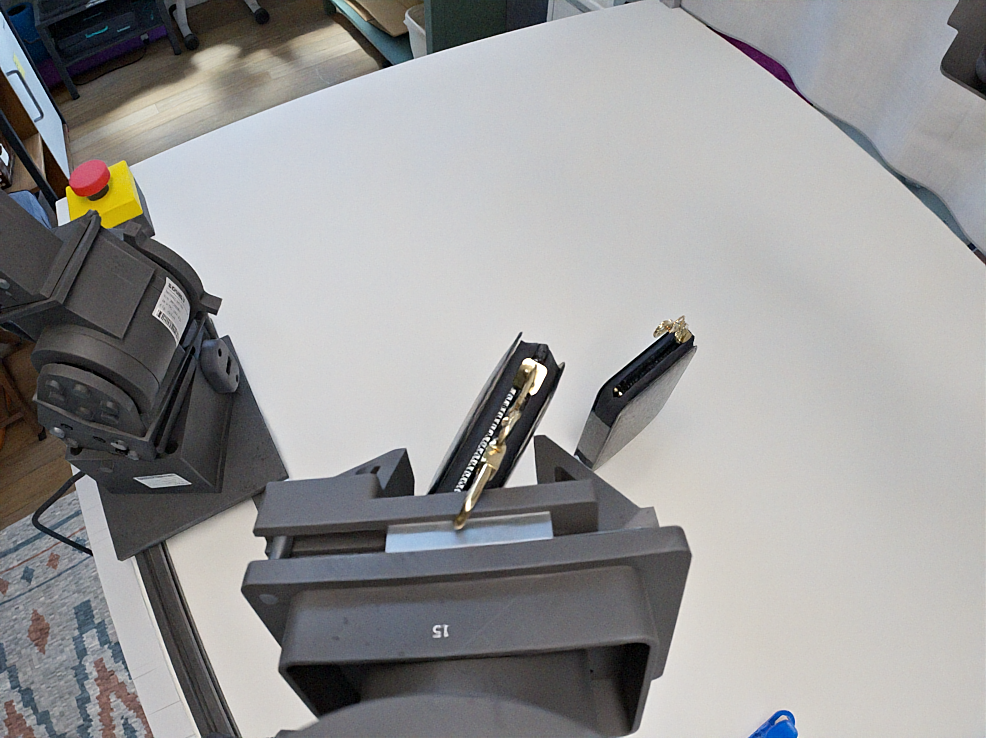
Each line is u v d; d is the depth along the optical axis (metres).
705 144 0.640
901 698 0.362
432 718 0.061
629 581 0.128
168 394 0.325
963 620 0.387
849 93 0.648
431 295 0.527
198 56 2.212
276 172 0.604
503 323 0.514
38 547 1.232
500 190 0.593
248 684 0.368
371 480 0.156
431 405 0.474
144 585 0.378
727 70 0.720
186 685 0.347
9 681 1.072
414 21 1.793
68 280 0.242
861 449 0.461
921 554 0.415
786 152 0.641
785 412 0.477
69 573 1.208
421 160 0.613
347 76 2.113
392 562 0.135
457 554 0.135
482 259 0.548
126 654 0.374
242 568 0.407
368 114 0.652
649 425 0.469
